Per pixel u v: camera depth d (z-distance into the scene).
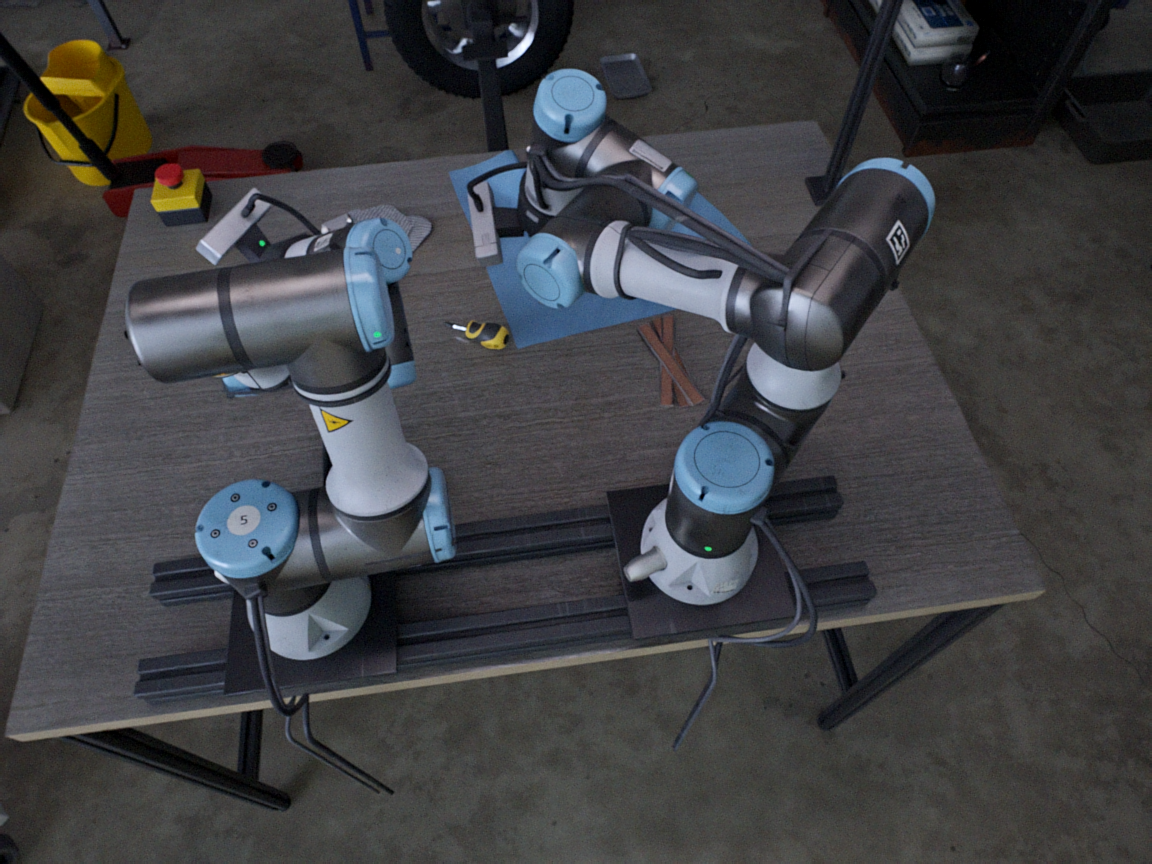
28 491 1.931
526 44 2.606
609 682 1.659
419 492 0.670
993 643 1.690
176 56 2.936
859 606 0.880
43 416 2.053
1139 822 1.497
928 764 1.561
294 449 1.004
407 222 1.212
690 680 1.658
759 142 1.319
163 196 1.190
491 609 0.885
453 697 1.647
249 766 1.377
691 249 0.548
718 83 2.788
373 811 1.531
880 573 0.901
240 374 0.655
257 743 1.407
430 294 1.145
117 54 2.951
